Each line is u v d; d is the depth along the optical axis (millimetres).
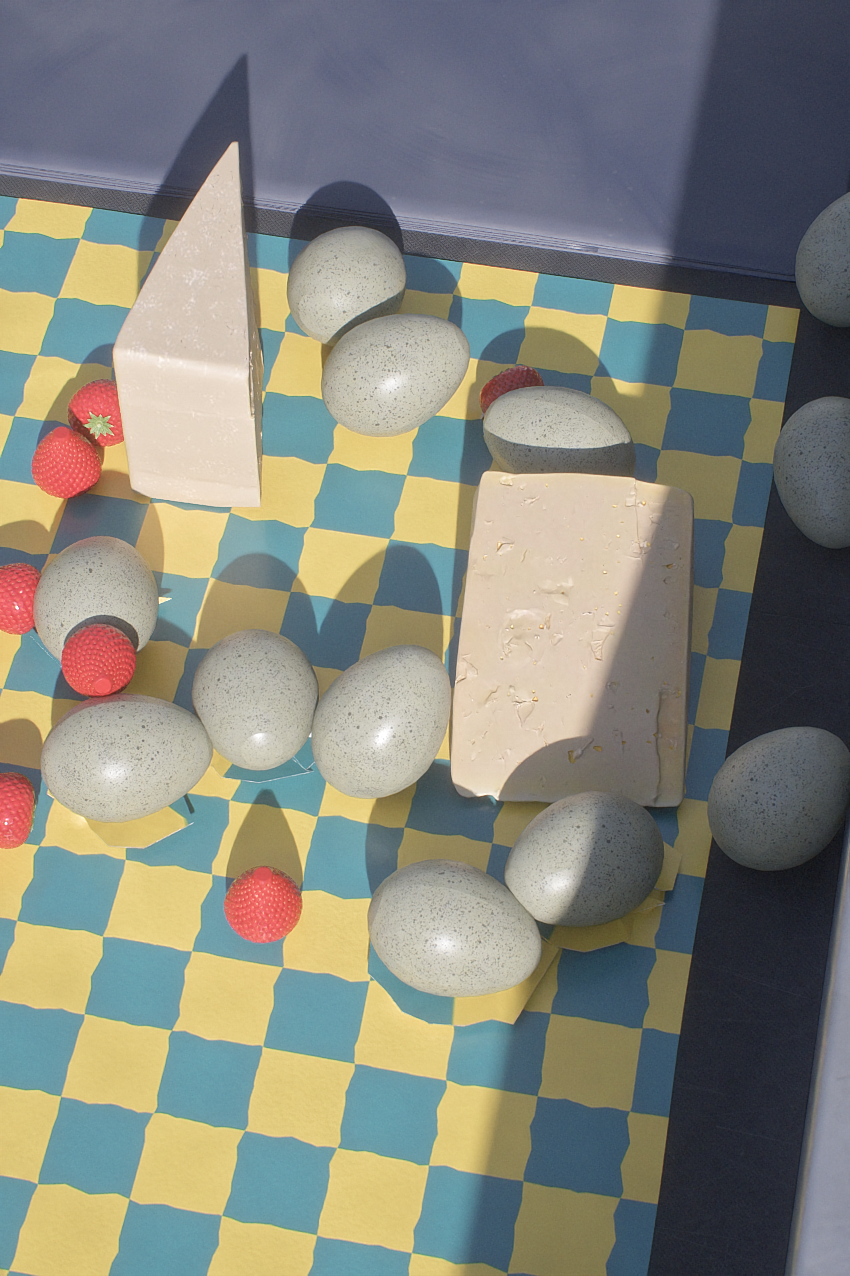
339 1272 1213
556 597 1355
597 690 1347
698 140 1590
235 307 1384
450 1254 1217
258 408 1436
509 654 1350
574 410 1408
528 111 1603
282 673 1322
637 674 1348
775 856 1288
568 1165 1240
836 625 1404
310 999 1288
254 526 1443
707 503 1447
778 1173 1237
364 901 1317
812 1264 871
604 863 1265
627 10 1649
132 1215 1229
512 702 1346
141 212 1570
